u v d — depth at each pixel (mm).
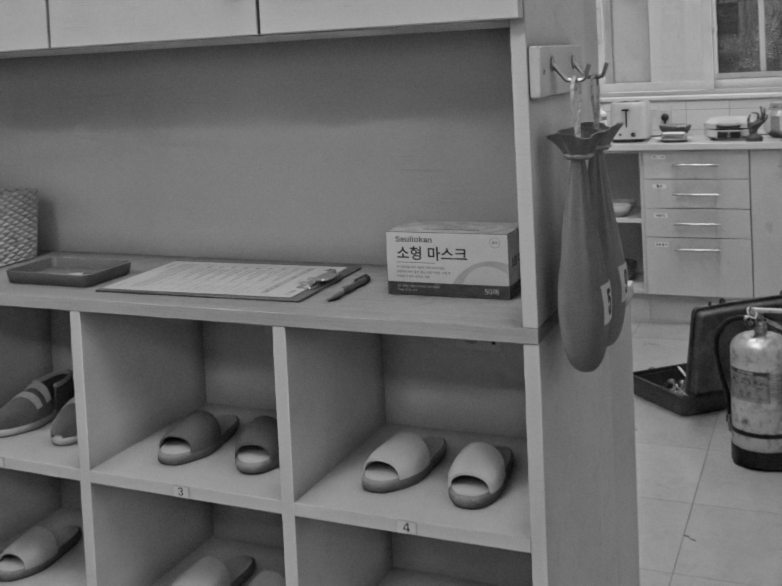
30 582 1654
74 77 1879
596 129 1305
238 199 1742
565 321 1208
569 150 1216
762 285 4789
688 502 3042
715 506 3004
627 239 5437
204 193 1771
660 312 5058
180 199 1792
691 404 3754
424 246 1401
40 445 1616
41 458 1560
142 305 1445
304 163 1685
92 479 1503
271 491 1398
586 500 1411
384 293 1431
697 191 4895
